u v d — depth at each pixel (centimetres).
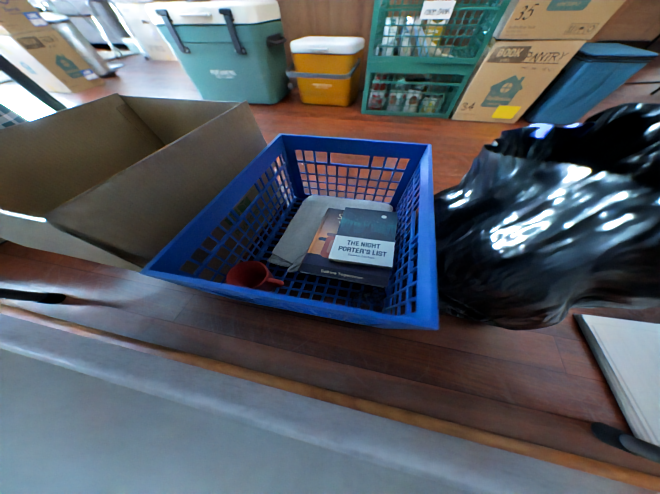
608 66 73.8
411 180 47.6
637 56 70.1
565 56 73.4
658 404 30.4
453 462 21.9
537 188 19.8
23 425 15.8
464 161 76.8
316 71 102.0
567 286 19.9
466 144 85.1
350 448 21.4
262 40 91.2
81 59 140.3
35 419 16.7
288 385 33.0
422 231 28.4
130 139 45.0
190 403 24.0
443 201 31.0
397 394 32.9
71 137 36.7
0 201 31.8
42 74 131.7
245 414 23.4
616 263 18.7
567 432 29.8
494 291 26.5
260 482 15.3
